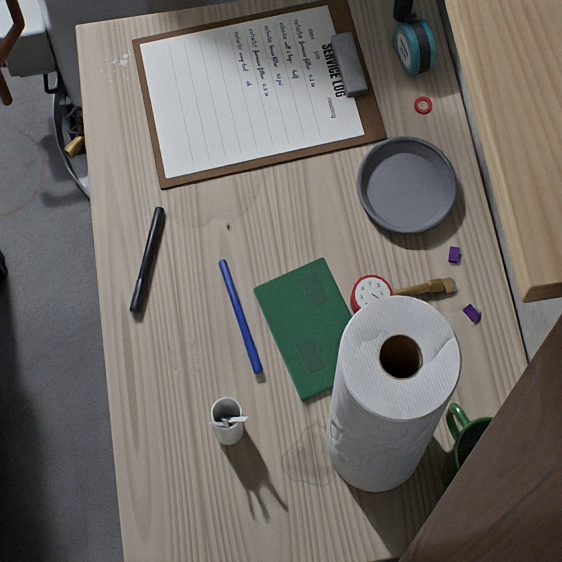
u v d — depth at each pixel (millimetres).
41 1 1829
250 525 1175
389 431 963
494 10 563
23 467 2110
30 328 2222
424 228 1287
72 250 2290
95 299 2247
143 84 1387
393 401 938
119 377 1239
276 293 1270
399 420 932
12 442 2130
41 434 2136
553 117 538
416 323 966
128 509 1181
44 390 2171
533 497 473
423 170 1336
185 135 1356
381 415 933
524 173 526
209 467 1199
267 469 1199
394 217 1312
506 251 1290
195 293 1280
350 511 1181
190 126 1361
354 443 1048
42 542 2055
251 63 1397
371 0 1443
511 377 1240
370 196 1322
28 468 2110
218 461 1202
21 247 2293
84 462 2115
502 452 515
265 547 1166
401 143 1339
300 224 1314
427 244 1304
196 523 1175
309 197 1329
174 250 1301
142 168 1344
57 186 2349
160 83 1385
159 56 1401
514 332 1261
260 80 1387
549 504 450
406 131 1365
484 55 552
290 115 1367
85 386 2175
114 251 1300
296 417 1222
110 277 1287
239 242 1305
